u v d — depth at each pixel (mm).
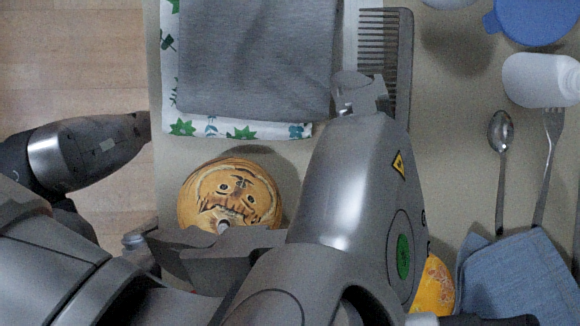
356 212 181
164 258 245
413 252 213
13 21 1257
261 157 538
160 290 172
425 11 516
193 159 535
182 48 486
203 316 162
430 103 534
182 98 496
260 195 467
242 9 488
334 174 193
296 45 494
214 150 534
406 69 520
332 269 158
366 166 190
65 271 152
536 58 461
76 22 1263
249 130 515
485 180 552
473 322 172
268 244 208
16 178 615
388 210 188
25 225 158
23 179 613
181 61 489
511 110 539
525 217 562
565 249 571
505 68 519
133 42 1277
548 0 511
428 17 517
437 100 534
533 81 464
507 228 564
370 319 182
